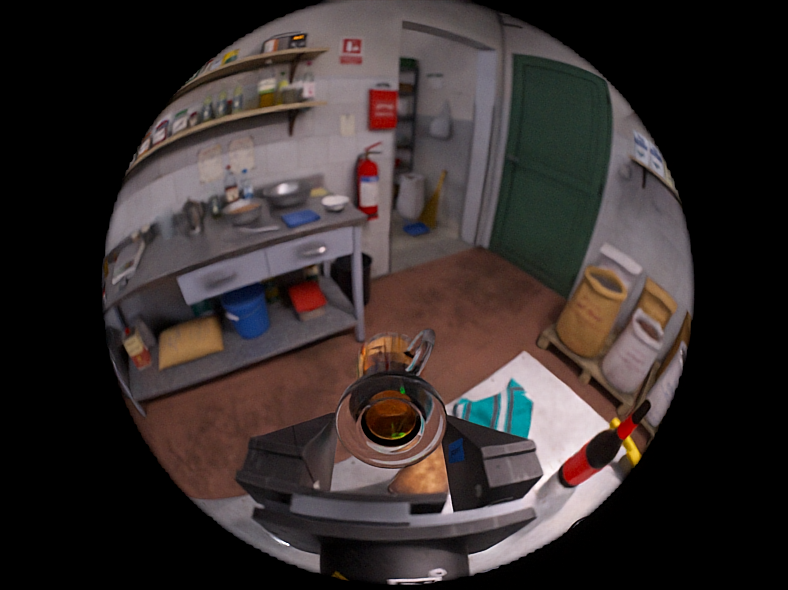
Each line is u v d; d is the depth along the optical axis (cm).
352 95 149.6
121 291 76.1
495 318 208.0
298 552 29.3
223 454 108.2
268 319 160.4
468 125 257.9
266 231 117.6
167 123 79.8
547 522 33.9
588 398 144.9
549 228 225.3
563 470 41.9
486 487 8.7
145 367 117.6
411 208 343.4
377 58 140.5
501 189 255.6
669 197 108.0
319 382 156.2
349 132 163.7
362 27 118.9
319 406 143.0
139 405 100.8
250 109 120.7
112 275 85.5
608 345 166.8
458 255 283.0
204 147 116.6
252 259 112.9
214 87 96.6
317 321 168.8
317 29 106.0
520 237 256.4
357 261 148.6
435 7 122.2
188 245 107.7
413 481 32.0
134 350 107.9
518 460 9.4
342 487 44.4
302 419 135.2
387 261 241.8
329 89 139.6
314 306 162.9
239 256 108.5
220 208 132.5
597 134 150.9
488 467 9.3
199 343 130.8
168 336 128.7
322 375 160.4
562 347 167.3
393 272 252.4
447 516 7.5
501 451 9.8
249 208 123.8
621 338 134.1
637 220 147.7
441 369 168.6
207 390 139.2
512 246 268.3
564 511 35.0
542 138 196.9
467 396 63.5
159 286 136.7
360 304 165.8
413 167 357.6
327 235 128.8
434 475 32.8
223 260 104.9
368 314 206.5
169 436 103.3
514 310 216.3
